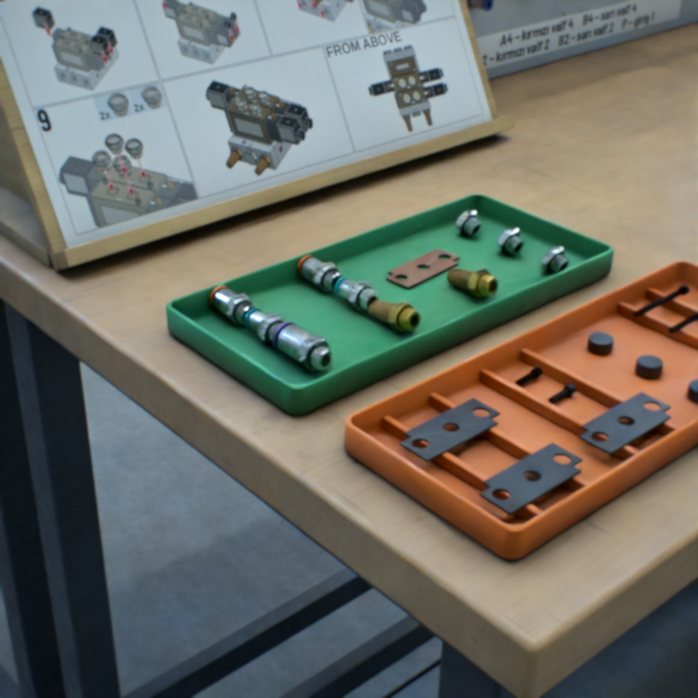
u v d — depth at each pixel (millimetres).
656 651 1675
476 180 918
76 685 1063
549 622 482
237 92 847
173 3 820
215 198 830
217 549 1860
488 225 833
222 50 842
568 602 493
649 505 553
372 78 924
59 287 745
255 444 594
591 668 1644
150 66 806
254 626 1429
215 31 839
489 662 496
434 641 1686
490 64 1147
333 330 694
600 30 1246
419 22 958
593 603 493
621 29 1271
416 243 805
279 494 589
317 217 850
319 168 887
